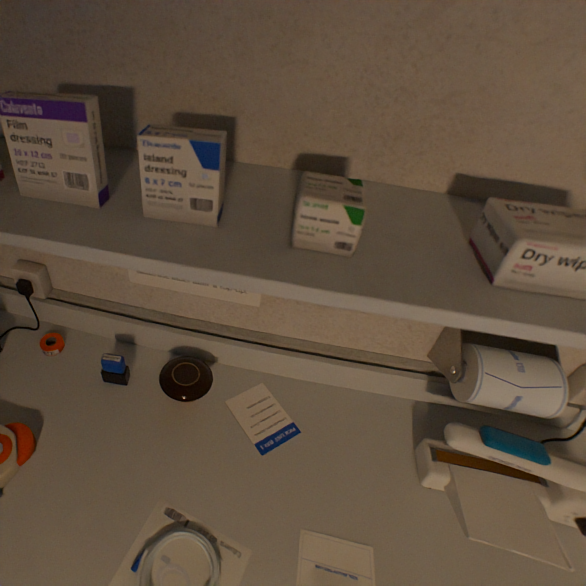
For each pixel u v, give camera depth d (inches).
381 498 26.89
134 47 22.51
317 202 16.15
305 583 22.66
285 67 21.28
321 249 17.36
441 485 26.35
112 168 24.11
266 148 24.49
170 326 37.19
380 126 21.89
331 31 19.57
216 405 33.26
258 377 35.75
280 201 21.33
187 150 16.91
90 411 32.19
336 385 34.93
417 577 23.05
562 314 14.70
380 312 15.60
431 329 29.89
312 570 23.22
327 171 24.39
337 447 30.20
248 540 24.63
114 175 23.32
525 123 19.69
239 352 35.22
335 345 33.47
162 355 37.47
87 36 22.69
